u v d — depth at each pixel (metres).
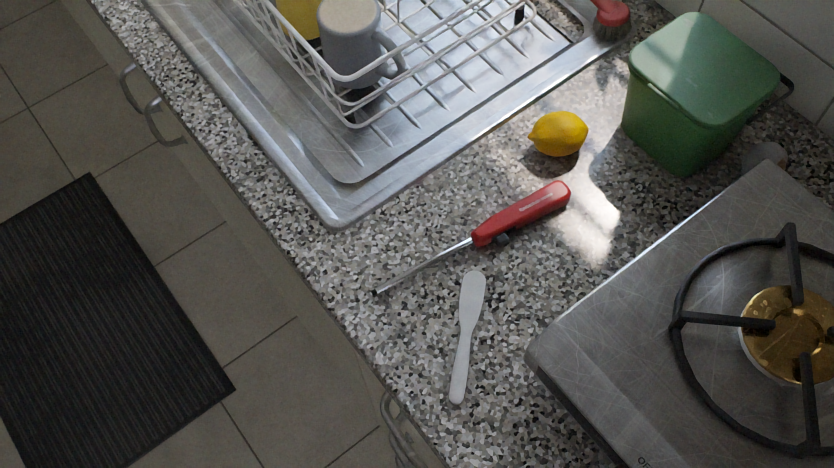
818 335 0.706
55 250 1.922
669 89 0.821
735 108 0.807
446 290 0.854
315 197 0.913
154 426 1.704
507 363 0.811
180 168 2.035
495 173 0.925
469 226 0.891
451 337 0.827
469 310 0.836
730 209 0.795
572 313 0.745
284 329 1.808
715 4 0.961
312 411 1.712
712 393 0.702
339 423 1.698
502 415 0.785
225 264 1.895
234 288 1.863
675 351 0.724
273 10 0.897
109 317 1.832
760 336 0.703
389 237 0.888
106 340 1.805
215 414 1.717
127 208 1.981
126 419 1.714
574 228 0.886
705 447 0.682
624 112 0.922
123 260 1.904
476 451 0.769
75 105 2.147
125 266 1.896
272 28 0.952
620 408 0.705
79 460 1.674
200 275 1.883
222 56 1.024
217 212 1.967
